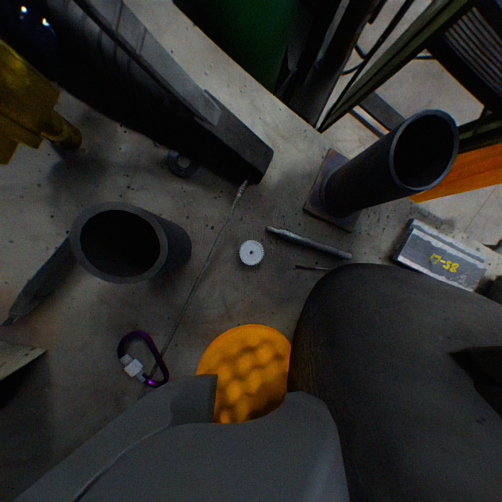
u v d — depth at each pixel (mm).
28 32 115
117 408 196
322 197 196
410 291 135
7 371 153
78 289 173
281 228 201
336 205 186
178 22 159
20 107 120
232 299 202
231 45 209
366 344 121
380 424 100
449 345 103
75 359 181
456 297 134
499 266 266
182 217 180
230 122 139
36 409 182
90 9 102
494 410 84
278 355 197
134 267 138
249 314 209
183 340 198
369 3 380
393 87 1136
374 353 115
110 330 183
